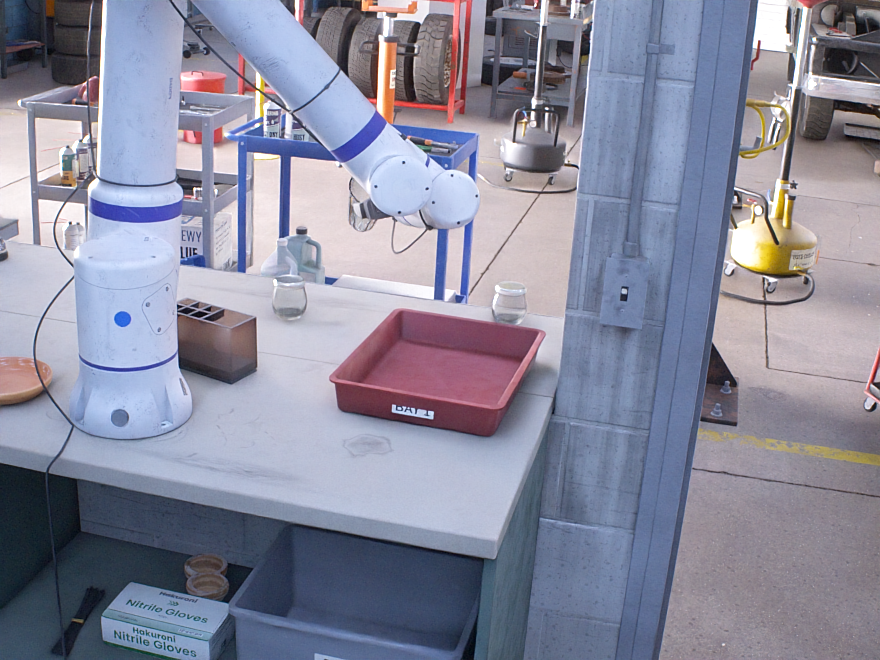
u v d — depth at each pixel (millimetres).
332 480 1736
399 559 2133
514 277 5715
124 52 1800
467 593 2122
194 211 4610
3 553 2132
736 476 3903
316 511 1662
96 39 9731
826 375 4777
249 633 1926
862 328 5336
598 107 1869
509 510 1691
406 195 1822
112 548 2374
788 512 3687
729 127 1816
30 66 10799
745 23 1756
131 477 1724
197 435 1844
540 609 2224
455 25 8874
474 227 6479
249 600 1987
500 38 9212
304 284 2330
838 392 4618
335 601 2200
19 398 1892
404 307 2438
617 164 1893
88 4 9650
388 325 2188
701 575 3320
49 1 10900
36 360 1832
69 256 2625
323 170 7497
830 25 9592
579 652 2231
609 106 1864
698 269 1907
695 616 3127
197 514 2340
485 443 1879
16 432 1810
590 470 2092
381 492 1711
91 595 2200
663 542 2092
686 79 1820
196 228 4800
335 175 7392
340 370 1967
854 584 3302
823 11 9556
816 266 6202
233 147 7976
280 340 2232
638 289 1904
